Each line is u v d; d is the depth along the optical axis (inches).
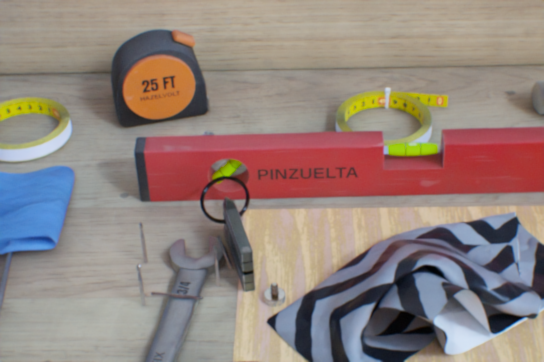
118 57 40.20
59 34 42.94
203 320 33.26
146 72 39.58
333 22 42.37
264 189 37.29
